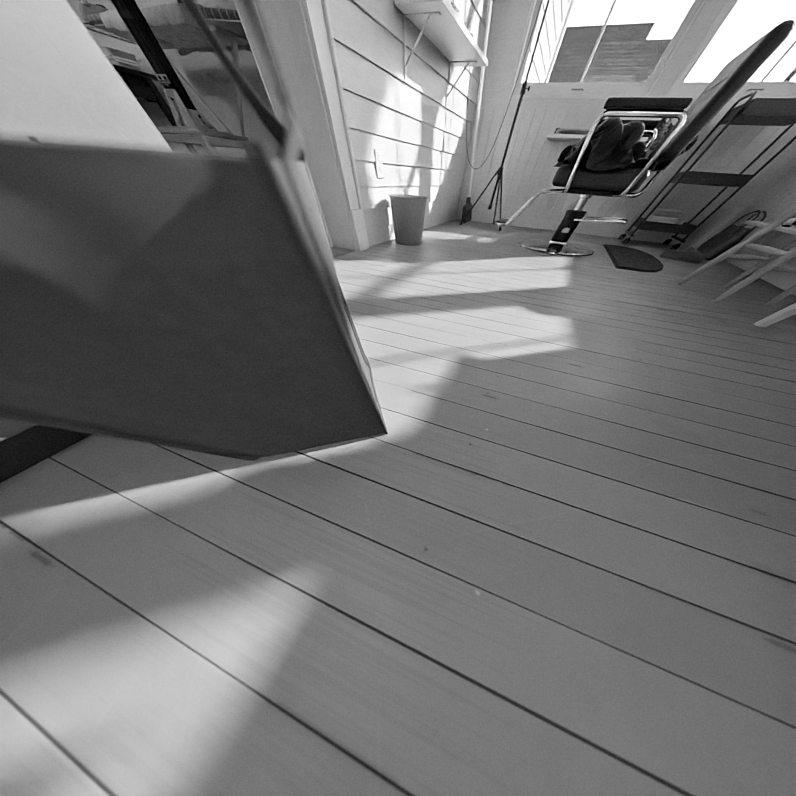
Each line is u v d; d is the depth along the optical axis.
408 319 0.687
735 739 0.188
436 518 0.296
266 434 0.248
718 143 1.429
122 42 1.320
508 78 1.476
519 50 1.377
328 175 0.932
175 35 1.096
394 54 0.896
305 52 0.663
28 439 0.301
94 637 0.208
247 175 0.062
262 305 0.099
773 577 0.270
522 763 0.175
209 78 1.333
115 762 0.166
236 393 0.158
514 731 0.185
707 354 0.637
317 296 0.103
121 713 0.181
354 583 0.245
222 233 0.072
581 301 0.871
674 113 0.856
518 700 0.196
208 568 0.247
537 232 1.976
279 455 0.347
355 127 0.887
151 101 1.487
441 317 0.709
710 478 0.360
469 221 2.221
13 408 0.120
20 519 0.270
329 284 0.138
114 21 1.023
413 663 0.208
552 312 0.783
